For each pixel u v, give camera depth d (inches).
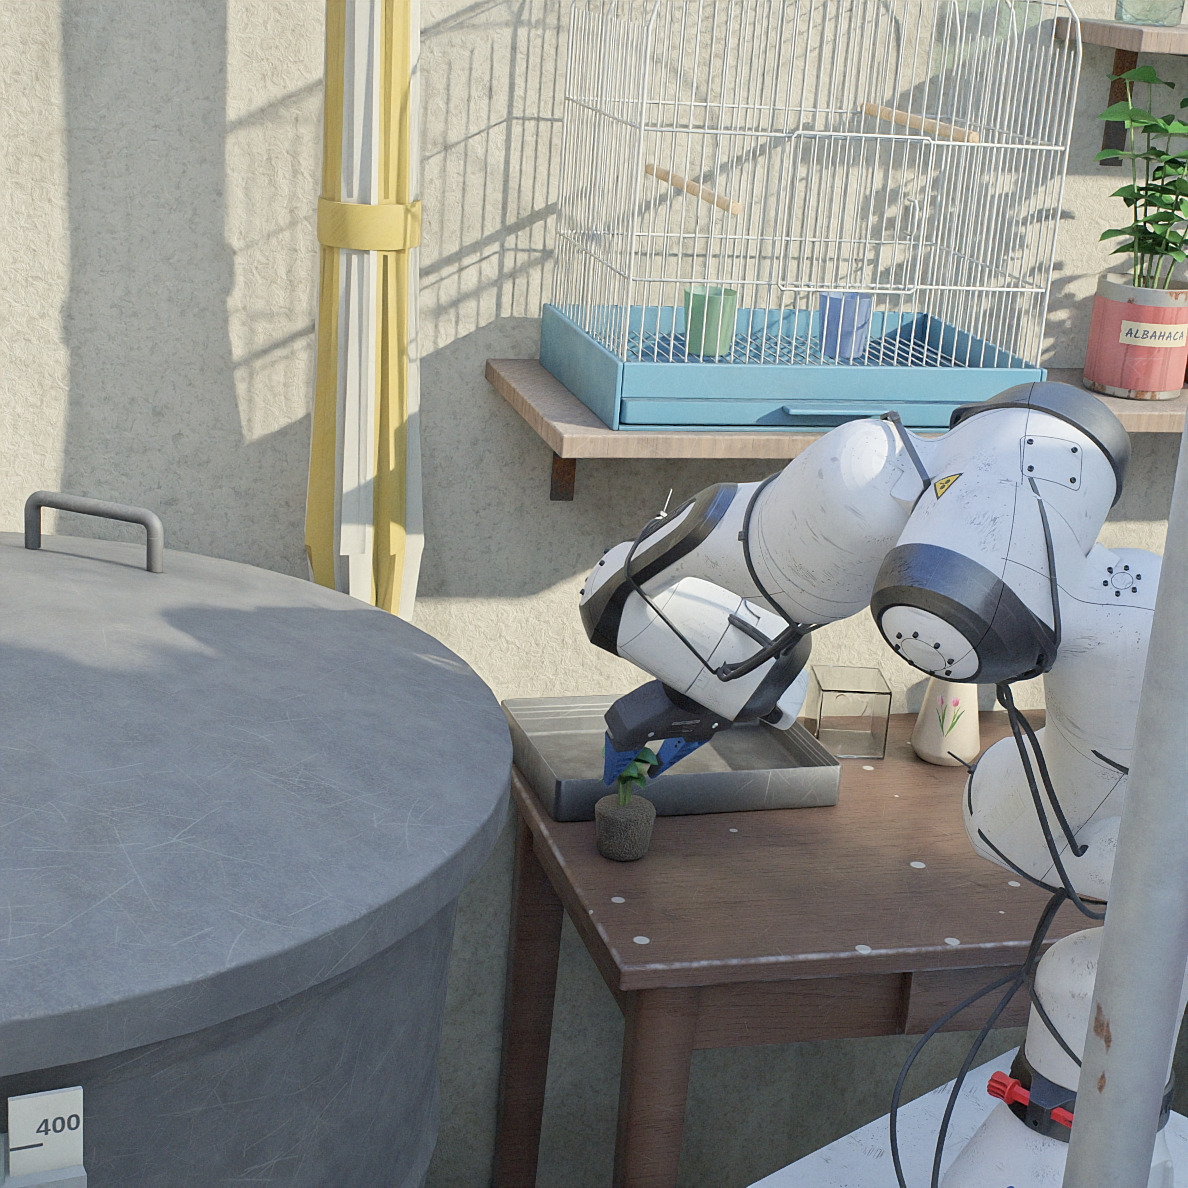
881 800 85.56
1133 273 88.80
